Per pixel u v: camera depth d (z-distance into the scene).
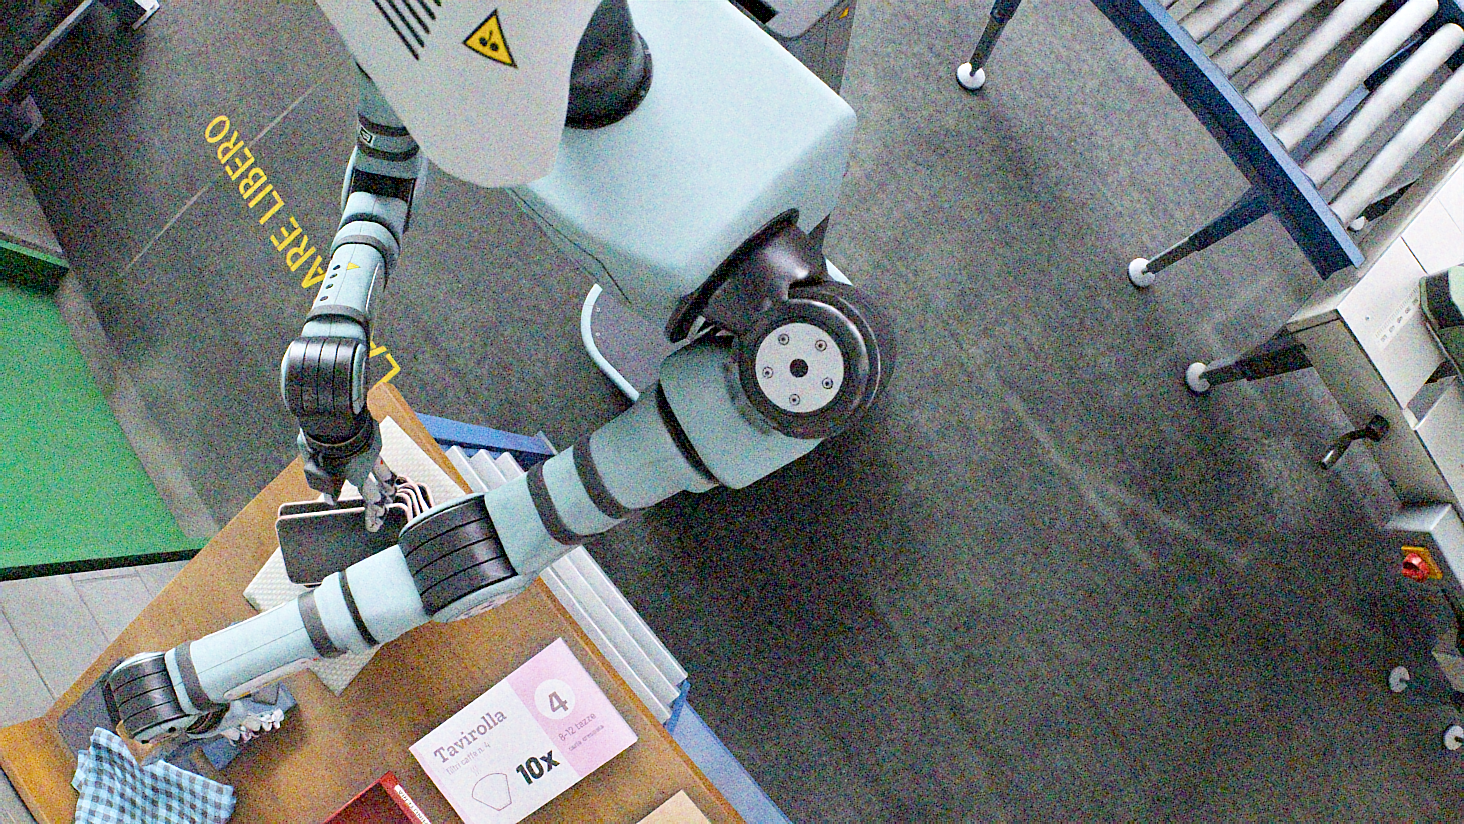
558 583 1.150
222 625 1.053
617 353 1.684
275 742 1.043
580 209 0.557
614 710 1.030
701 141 0.558
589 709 1.021
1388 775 1.838
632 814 1.027
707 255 0.556
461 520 0.701
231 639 0.678
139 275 1.995
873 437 1.924
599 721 1.021
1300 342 1.371
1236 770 1.855
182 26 2.036
